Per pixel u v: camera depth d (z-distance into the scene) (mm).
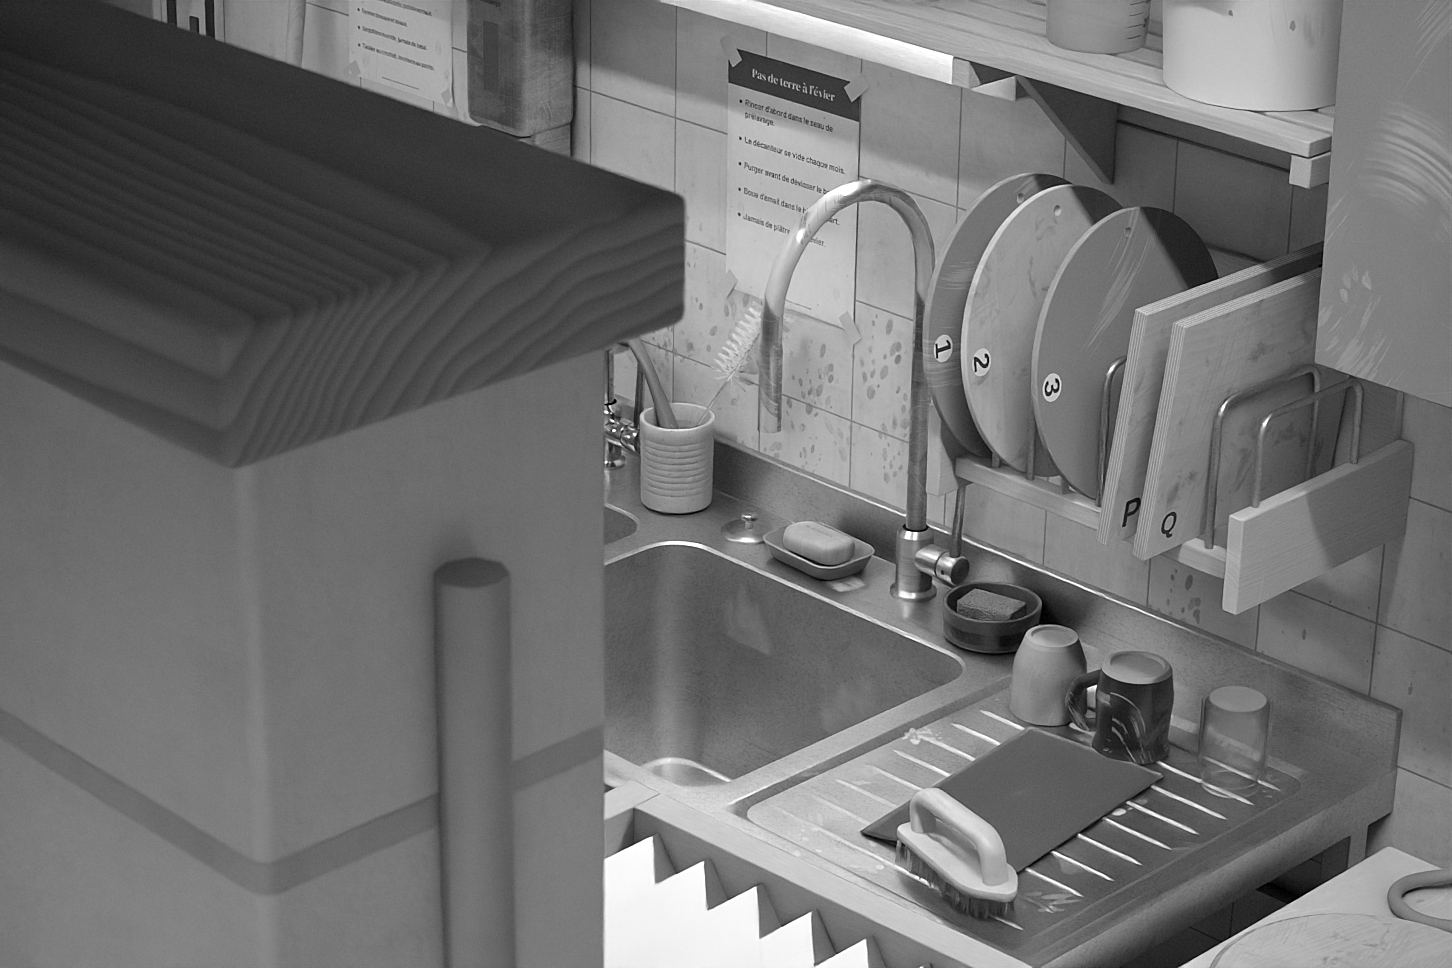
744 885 1800
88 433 721
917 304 3789
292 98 793
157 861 749
